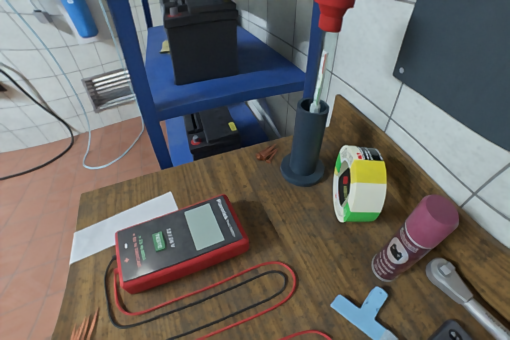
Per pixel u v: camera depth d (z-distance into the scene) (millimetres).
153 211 406
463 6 236
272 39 787
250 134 1076
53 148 1848
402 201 412
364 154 338
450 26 252
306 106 403
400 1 313
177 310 289
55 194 1478
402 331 268
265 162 499
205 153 782
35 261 1134
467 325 272
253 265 345
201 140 775
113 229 374
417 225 235
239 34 904
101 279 311
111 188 440
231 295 311
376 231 383
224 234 338
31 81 1556
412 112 363
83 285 302
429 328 269
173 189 444
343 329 275
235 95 549
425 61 297
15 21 1342
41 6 1334
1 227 1282
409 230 249
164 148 562
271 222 399
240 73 621
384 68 393
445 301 292
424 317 278
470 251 293
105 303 287
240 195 438
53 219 1330
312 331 272
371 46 403
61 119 1818
